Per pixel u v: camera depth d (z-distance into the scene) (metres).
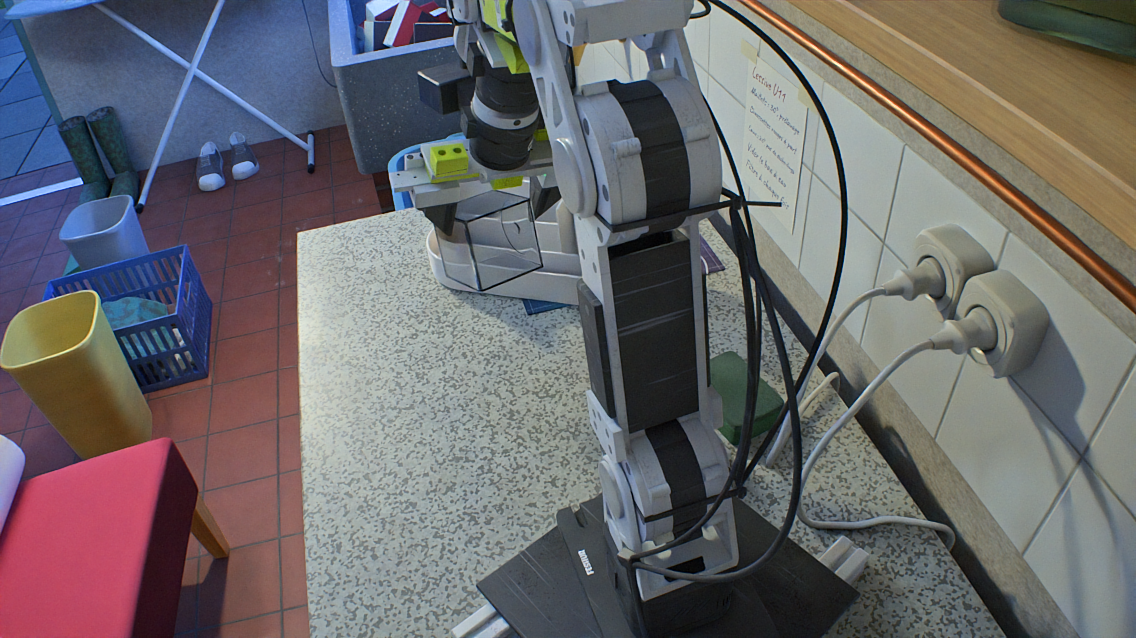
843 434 0.782
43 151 3.529
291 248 2.696
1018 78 0.276
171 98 3.109
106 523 1.344
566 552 0.660
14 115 3.952
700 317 0.477
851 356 0.903
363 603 0.672
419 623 0.655
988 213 0.610
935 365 0.732
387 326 0.957
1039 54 0.294
